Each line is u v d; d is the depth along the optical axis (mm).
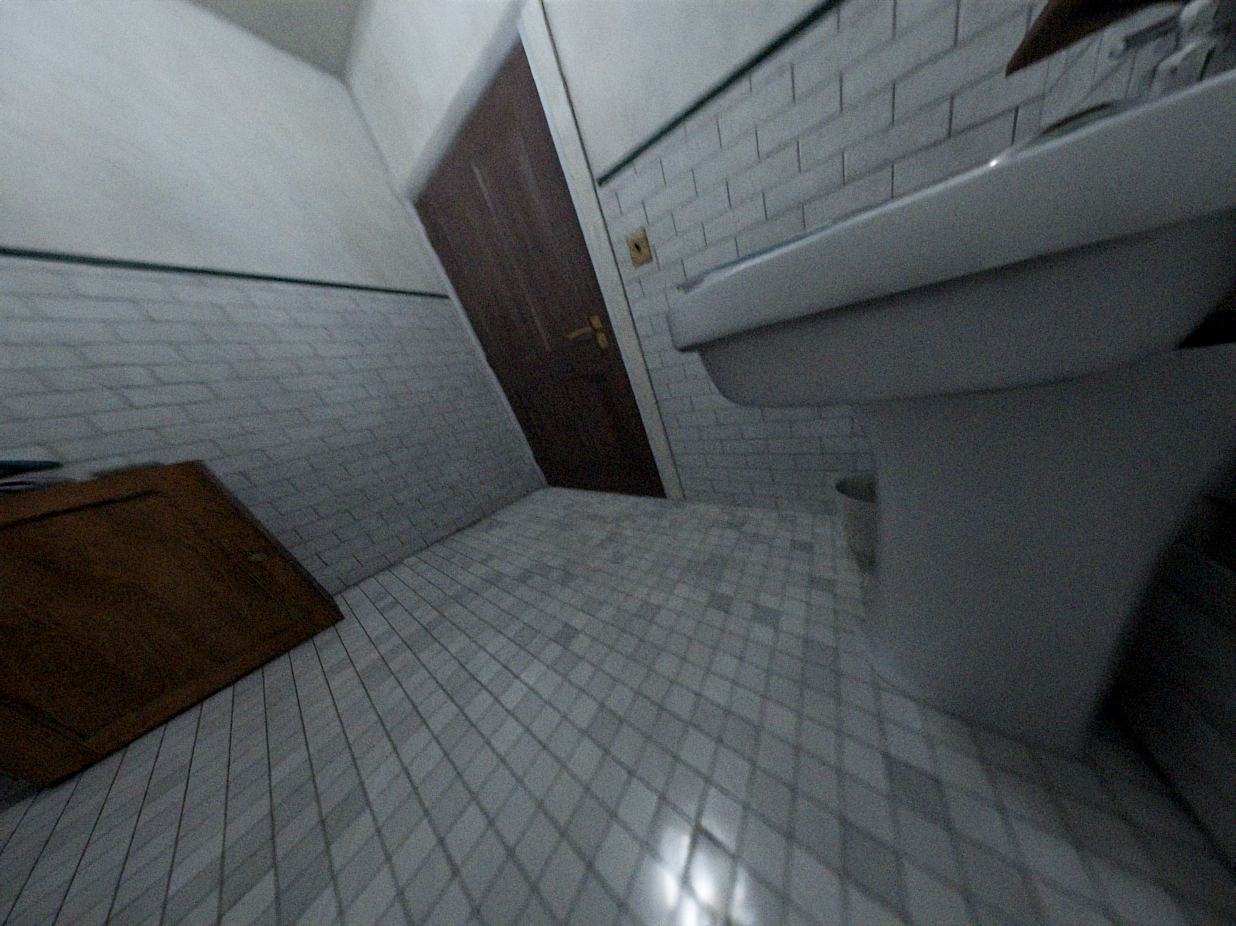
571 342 1217
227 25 963
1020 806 342
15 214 695
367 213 1236
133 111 822
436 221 1304
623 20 673
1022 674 363
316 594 886
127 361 796
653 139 742
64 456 725
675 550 951
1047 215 111
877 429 341
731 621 656
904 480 345
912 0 478
